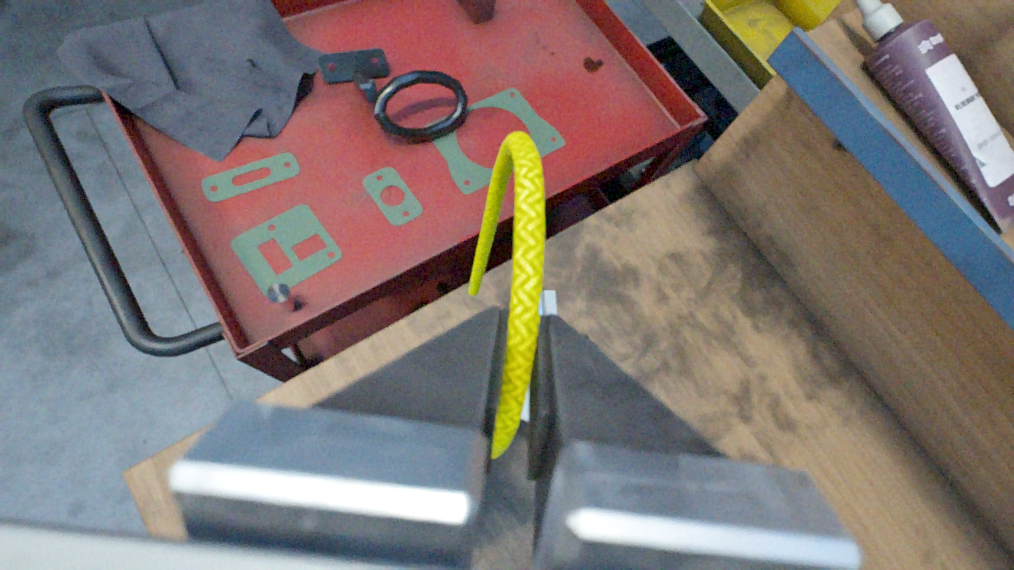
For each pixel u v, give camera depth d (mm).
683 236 551
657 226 550
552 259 509
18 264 1211
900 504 484
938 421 478
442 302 469
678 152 749
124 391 1155
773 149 484
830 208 464
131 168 1353
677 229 553
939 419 476
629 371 480
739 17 810
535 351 93
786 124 460
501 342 85
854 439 500
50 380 1135
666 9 755
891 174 297
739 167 529
